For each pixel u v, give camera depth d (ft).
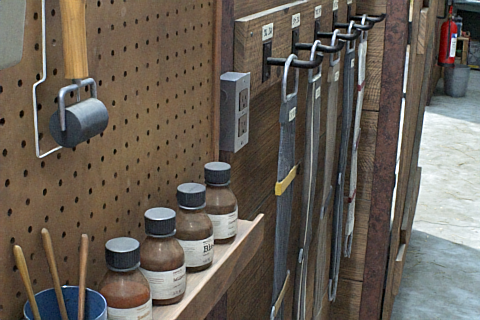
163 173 2.761
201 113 3.061
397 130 6.930
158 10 2.529
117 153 2.378
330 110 5.092
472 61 24.811
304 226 4.690
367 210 7.215
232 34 3.492
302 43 4.513
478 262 10.028
